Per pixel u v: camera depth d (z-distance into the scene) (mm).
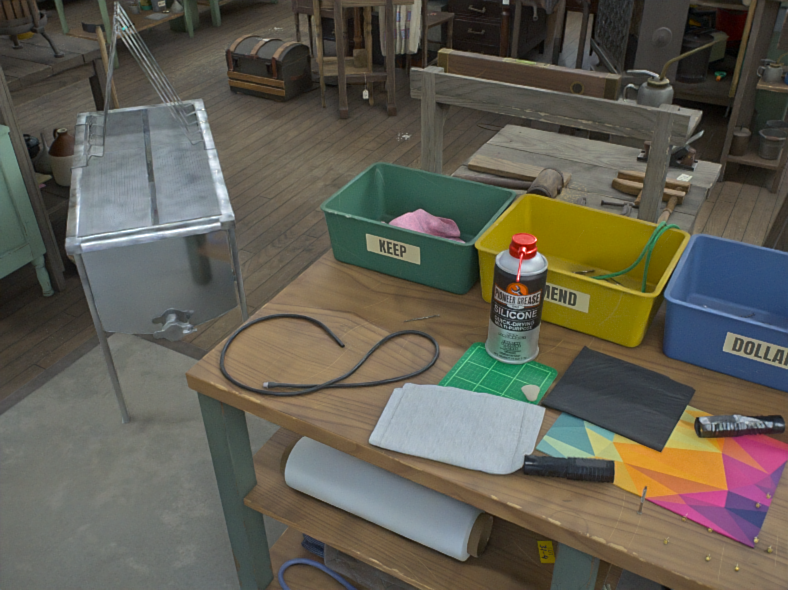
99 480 2373
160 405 2645
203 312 2378
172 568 2110
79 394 2698
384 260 1698
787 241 1831
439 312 1606
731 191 3842
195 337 2952
